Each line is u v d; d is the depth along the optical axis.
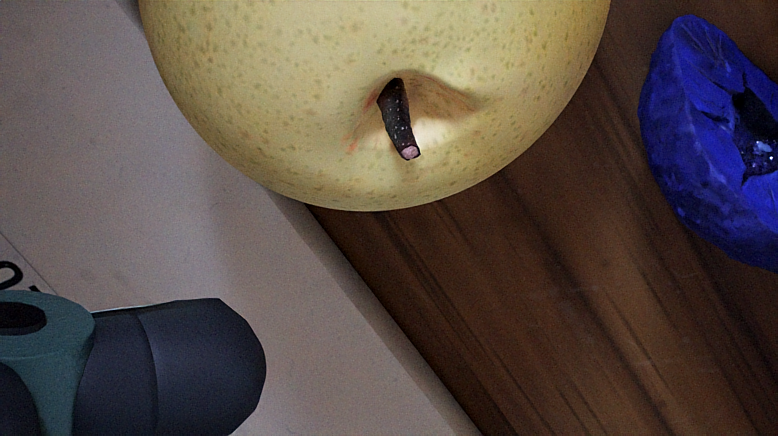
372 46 0.256
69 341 0.123
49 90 0.351
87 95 0.351
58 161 0.363
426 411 0.404
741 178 0.319
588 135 0.363
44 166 0.364
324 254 0.378
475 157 0.278
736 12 0.340
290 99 0.260
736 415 0.414
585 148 0.365
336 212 0.382
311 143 0.267
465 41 0.260
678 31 0.332
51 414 0.123
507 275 0.390
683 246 0.380
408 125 0.262
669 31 0.331
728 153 0.321
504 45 0.263
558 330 0.400
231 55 0.262
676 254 0.382
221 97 0.268
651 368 0.405
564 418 0.419
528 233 0.381
